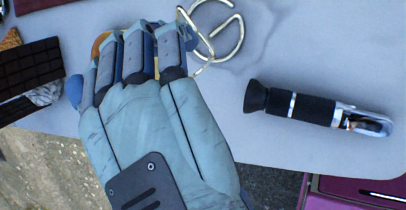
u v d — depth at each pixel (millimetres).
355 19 271
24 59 408
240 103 359
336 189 509
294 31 300
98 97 126
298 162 353
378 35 266
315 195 494
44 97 462
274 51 317
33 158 2136
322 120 291
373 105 291
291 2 292
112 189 116
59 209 2254
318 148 335
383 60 272
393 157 298
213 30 339
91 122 125
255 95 307
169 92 111
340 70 294
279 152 359
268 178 1263
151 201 105
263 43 319
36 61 428
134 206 109
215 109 378
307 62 306
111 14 397
